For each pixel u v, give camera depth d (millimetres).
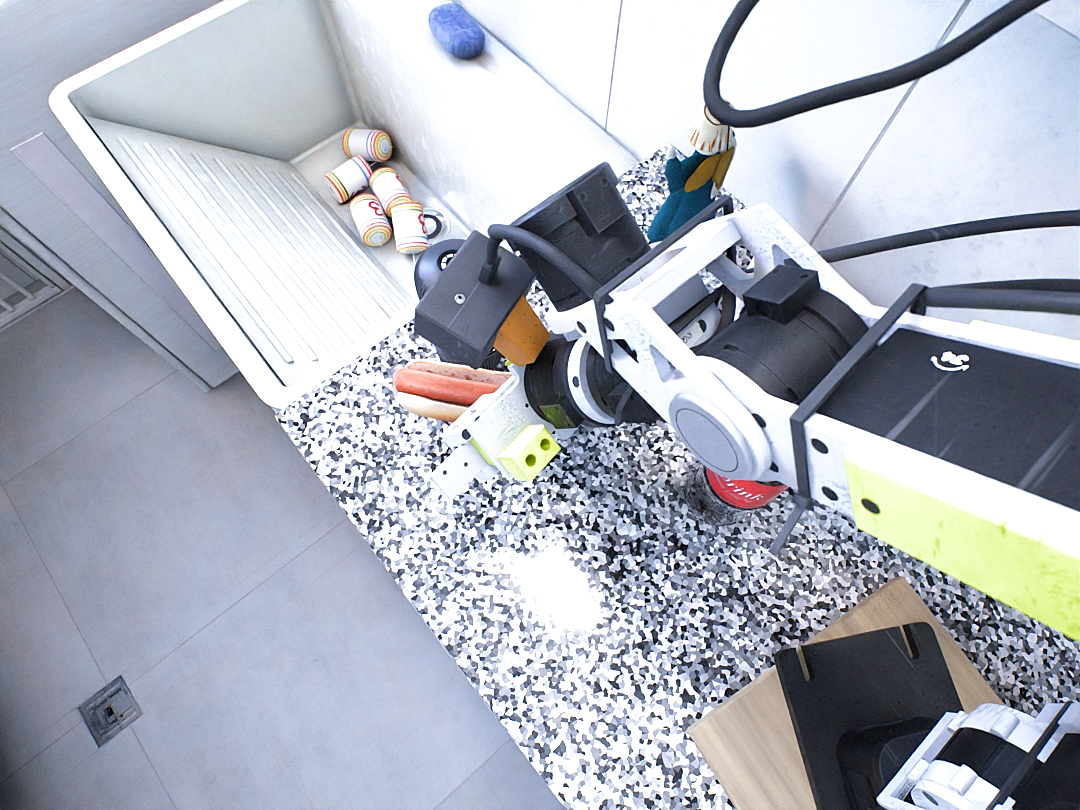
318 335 771
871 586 522
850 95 200
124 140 828
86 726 1276
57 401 1550
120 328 1629
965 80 427
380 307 908
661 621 510
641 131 733
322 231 981
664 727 481
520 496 549
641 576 524
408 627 1356
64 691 1301
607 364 279
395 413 577
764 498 435
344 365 651
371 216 997
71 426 1525
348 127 1129
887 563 529
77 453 1499
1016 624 511
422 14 854
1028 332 193
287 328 747
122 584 1385
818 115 535
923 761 351
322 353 754
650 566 527
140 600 1372
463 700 1302
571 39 729
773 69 542
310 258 899
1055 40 373
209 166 920
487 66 816
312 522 1441
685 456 564
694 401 232
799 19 494
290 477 1481
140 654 1330
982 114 432
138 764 1251
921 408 190
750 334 236
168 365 1589
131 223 1070
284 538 1426
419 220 989
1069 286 240
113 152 800
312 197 1040
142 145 853
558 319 304
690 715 484
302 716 1288
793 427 207
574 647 502
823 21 480
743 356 229
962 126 447
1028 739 310
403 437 569
